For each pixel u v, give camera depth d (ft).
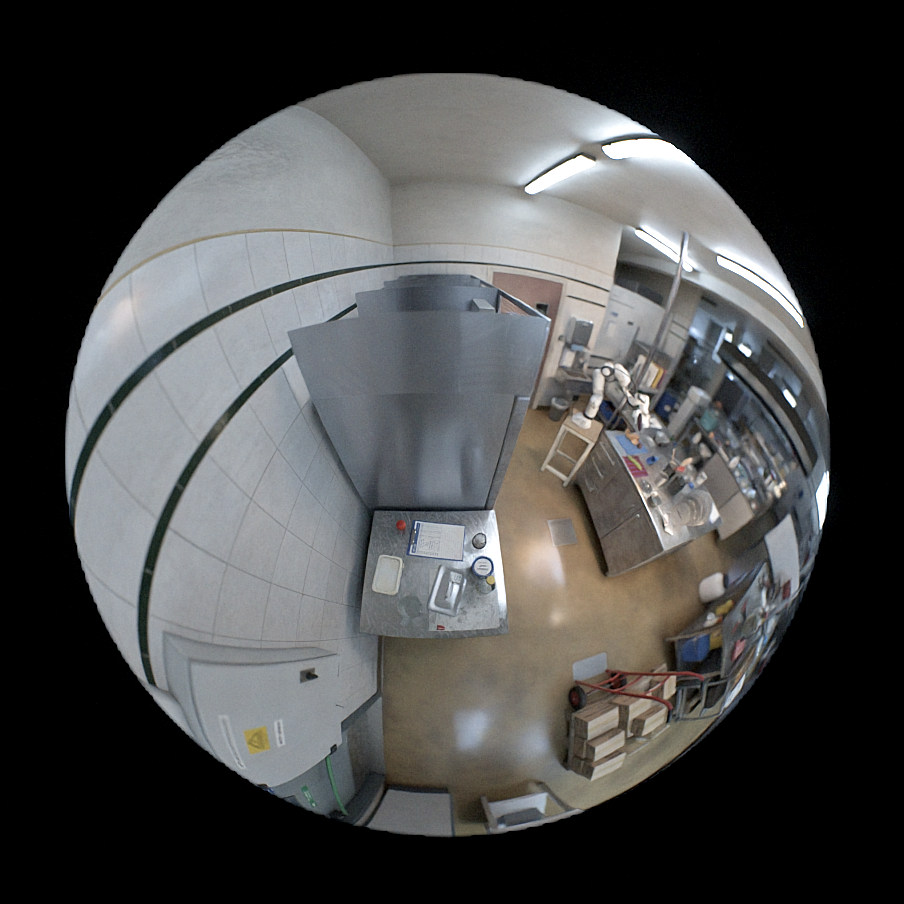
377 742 2.354
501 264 6.298
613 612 4.817
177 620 0.420
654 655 3.288
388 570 3.294
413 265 6.343
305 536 2.416
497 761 1.905
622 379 4.912
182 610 0.509
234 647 0.805
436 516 4.346
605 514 6.010
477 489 3.968
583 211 4.024
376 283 4.760
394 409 2.596
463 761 1.996
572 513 7.429
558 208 4.198
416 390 2.406
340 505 3.562
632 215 2.733
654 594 4.849
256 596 1.346
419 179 3.592
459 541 3.980
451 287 3.287
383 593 3.295
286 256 1.462
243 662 0.653
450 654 4.511
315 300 2.332
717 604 3.014
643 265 6.793
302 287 1.963
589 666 3.771
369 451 3.149
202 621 0.645
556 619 5.004
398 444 3.053
